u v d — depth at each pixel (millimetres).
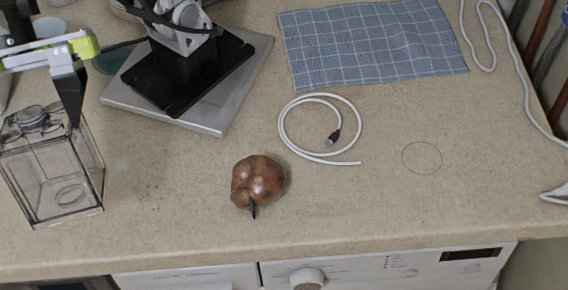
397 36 963
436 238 766
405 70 923
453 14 996
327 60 944
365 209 780
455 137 844
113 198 808
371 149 838
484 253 863
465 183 797
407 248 785
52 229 783
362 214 776
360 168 819
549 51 878
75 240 772
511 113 865
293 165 827
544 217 762
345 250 777
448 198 785
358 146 842
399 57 940
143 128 879
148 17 783
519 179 797
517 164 812
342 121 870
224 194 804
